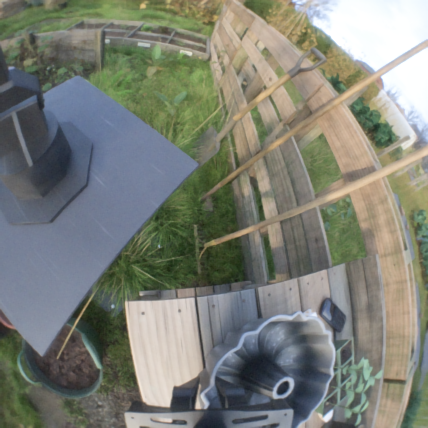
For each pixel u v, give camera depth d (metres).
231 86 1.420
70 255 0.211
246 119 1.179
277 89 0.872
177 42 1.928
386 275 0.389
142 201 0.286
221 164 1.387
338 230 1.739
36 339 0.137
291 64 0.748
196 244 1.128
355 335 0.384
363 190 0.490
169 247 1.037
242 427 0.087
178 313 0.275
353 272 0.445
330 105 0.555
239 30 1.368
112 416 0.513
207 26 3.018
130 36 1.609
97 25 1.563
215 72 1.772
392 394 0.210
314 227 0.684
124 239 0.253
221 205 1.265
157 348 0.237
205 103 1.563
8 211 0.173
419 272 2.944
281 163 0.875
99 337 0.712
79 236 0.226
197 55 1.869
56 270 0.193
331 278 0.432
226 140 1.436
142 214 0.278
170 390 0.210
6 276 0.147
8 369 0.330
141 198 0.287
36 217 0.196
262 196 1.016
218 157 1.422
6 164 0.137
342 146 0.558
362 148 0.483
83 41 0.999
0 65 0.054
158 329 0.252
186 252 1.068
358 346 0.361
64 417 0.362
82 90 0.312
